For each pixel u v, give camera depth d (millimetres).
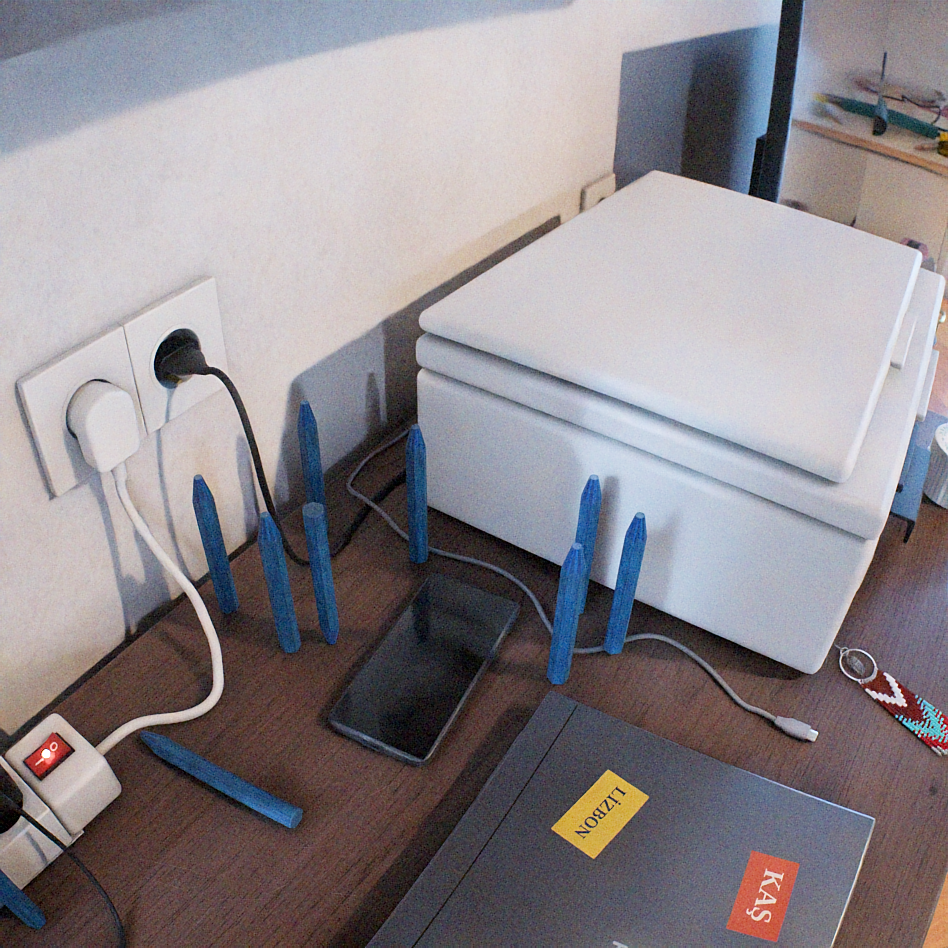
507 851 413
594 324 555
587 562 549
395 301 722
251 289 566
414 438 552
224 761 474
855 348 546
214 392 560
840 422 472
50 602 497
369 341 711
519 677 536
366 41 561
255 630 561
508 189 814
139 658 534
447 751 489
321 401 684
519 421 556
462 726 504
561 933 373
